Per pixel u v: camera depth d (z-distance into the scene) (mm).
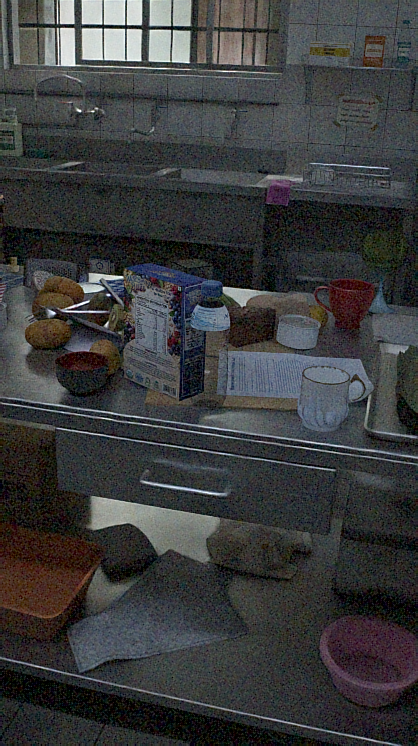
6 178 3774
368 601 1719
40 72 4174
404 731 1370
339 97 3845
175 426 1167
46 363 1371
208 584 1733
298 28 3770
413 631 1628
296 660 1535
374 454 1103
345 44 3581
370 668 1516
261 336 1507
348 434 1148
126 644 1532
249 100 3931
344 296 1577
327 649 1451
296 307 1562
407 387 1226
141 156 4154
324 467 1136
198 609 1659
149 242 4394
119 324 1430
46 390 1258
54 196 3748
